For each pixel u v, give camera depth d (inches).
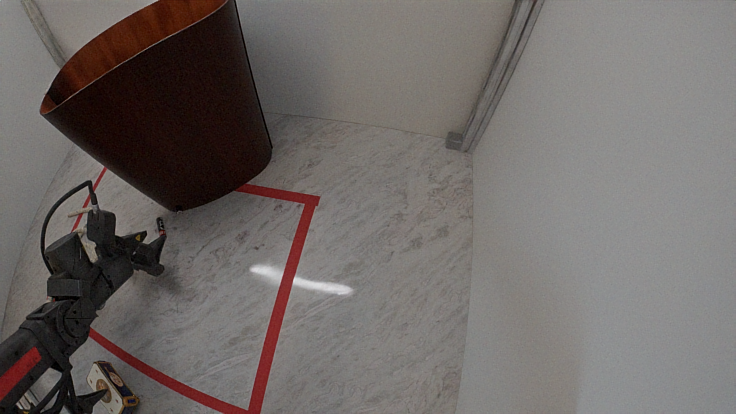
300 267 17.18
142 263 13.82
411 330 15.48
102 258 11.59
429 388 13.81
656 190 4.25
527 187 11.53
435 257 17.67
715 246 2.34
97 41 10.15
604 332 5.11
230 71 11.95
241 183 19.65
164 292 15.82
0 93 9.79
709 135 2.56
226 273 16.77
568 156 8.44
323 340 15.11
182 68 9.70
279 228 18.40
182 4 12.09
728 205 2.09
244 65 13.09
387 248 17.92
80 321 8.12
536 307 8.87
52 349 5.85
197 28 8.71
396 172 20.72
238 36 11.55
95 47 10.28
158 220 17.77
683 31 2.69
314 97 21.17
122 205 18.88
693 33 2.39
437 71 16.92
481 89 17.13
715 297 2.10
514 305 10.60
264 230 18.30
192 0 12.20
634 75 4.86
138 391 12.26
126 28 11.04
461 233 18.49
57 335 6.61
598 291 5.83
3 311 11.58
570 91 8.36
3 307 11.70
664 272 3.65
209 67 10.68
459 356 14.68
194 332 14.77
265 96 21.81
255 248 17.67
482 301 14.22
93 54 10.45
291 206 19.21
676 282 3.24
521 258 10.98
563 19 8.38
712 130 2.46
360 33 15.49
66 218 17.96
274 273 16.93
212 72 11.02
